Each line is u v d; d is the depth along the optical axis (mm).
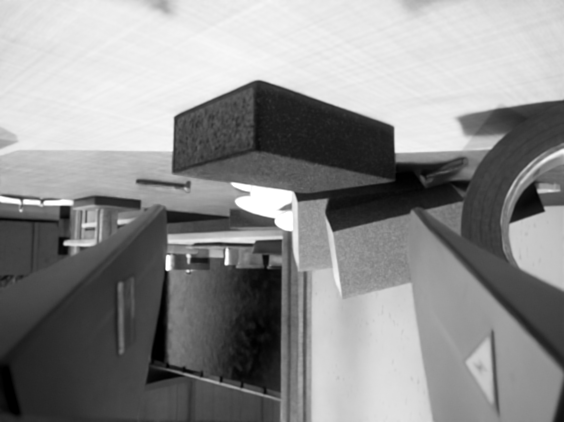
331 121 220
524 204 418
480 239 221
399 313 767
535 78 187
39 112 235
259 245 1330
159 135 279
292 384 830
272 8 137
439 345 104
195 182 446
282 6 136
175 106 226
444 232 107
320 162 213
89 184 461
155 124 256
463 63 174
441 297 102
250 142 193
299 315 835
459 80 191
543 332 68
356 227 341
